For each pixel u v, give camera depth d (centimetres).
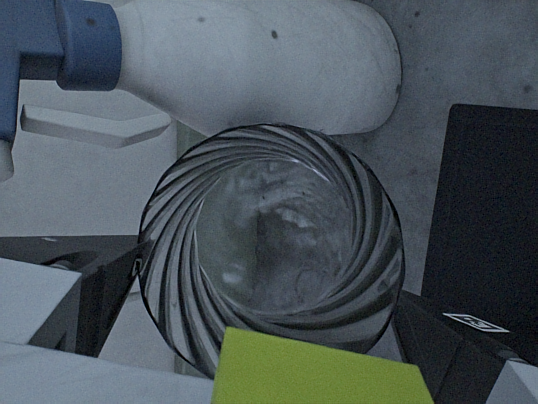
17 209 30.3
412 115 25.7
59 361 6.0
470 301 23.9
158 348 40.3
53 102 30.1
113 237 13.2
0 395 5.4
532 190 20.8
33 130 16.2
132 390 5.8
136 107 33.8
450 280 24.7
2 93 14.6
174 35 18.2
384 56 24.7
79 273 8.1
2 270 7.8
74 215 32.7
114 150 33.5
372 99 24.6
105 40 16.7
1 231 30.0
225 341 5.6
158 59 18.0
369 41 24.2
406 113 26.0
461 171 23.5
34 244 10.3
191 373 38.9
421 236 26.0
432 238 25.3
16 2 15.9
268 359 5.5
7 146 14.8
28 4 16.1
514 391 8.0
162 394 5.9
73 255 10.2
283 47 20.1
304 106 21.6
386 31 25.6
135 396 5.7
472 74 22.6
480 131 22.5
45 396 5.5
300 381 5.3
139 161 34.9
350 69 22.9
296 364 5.5
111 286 10.6
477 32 22.2
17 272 7.8
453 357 10.2
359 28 24.0
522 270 21.5
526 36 20.4
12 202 30.0
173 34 18.2
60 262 9.0
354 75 23.2
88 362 6.1
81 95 31.1
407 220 26.7
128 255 11.7
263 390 5.0
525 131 20.7
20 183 30.0
